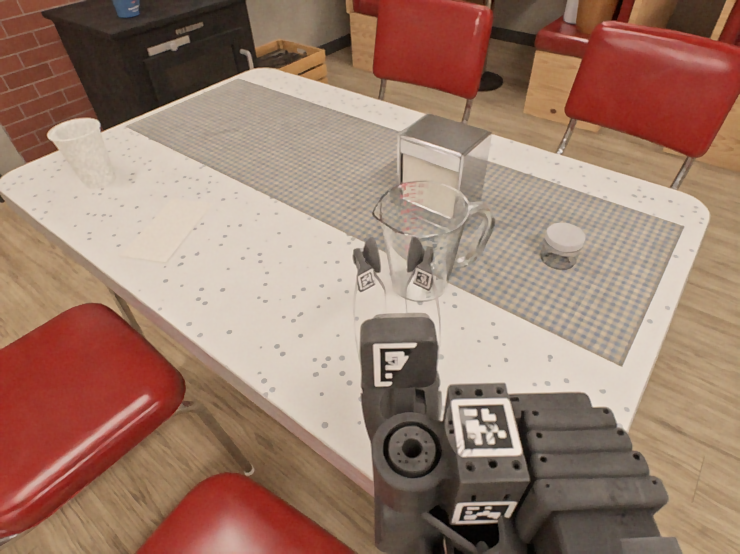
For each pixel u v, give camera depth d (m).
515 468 0.227
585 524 0.201
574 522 0.201
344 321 0.641
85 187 0.901
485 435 0.225
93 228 0.806
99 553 1.106
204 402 1.396
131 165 0.957
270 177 0.909
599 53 1.266
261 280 0.703
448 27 1.429
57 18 1.729
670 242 0.743
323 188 0.877
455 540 0.247
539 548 0.223
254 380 0.575
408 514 0.253
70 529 1.146
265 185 0.889
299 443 1.296
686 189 2.139
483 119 2.691
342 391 0.561
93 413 0.838
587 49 1.287
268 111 1.123
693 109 1.164
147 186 0.898
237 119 1.096
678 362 1.459
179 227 0.799
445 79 1.502
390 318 0.316
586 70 1.304
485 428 0.227
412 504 0.242
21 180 0.926
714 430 1.294
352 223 0.798
